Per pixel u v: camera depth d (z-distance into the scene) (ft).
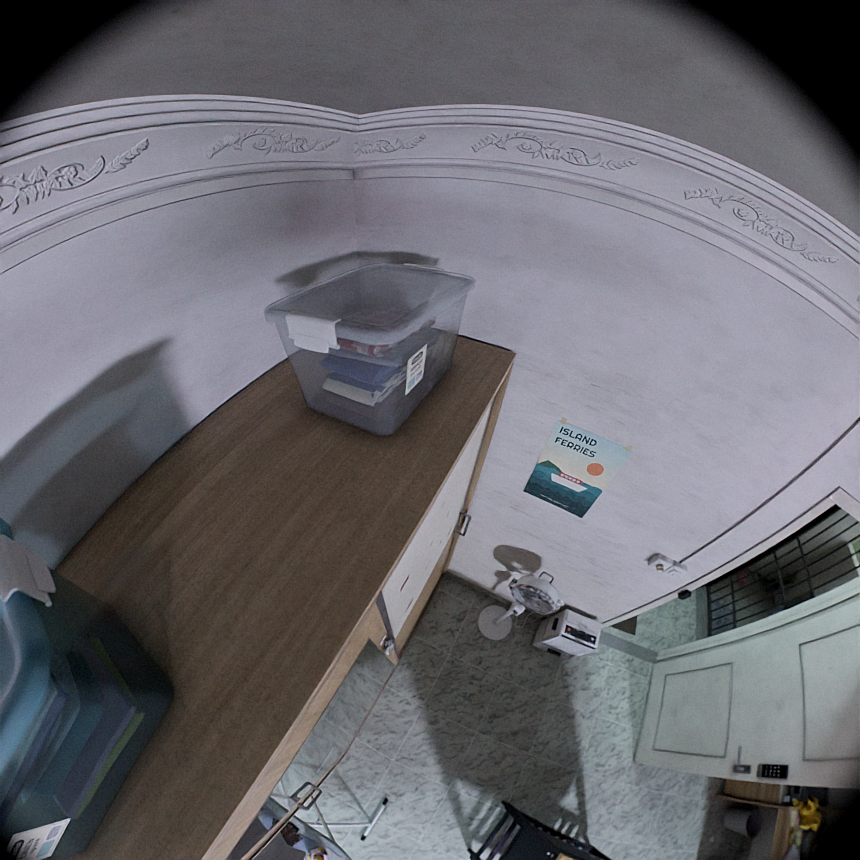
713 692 3.713
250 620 1.169
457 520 5.159
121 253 0.989
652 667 6.049
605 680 6.009
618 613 5.201
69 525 1.238
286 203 1.735
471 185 1.811
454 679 6.267
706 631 6.443
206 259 1.474
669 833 3.142
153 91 0.441
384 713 5.734
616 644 6.582
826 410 1.250
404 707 5.838
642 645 6.477
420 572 3.356
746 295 1.283
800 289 0.950
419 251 2.464
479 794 4.539
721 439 2.114
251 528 1.468
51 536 1.126
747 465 2.067
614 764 4.626
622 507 3.410
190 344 1.682
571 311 2.221
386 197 2.158
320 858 2.125
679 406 2.204
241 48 0.389
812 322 1.022
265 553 1.384
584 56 0.415
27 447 0.899
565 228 1.752
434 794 4.568
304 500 1.594
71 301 0.872
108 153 0.567
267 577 1.306
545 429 3.269
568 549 4.593
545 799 4.332
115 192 0.751
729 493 2.373
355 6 0.291
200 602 1.192
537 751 5.085
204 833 0.569
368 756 5.087
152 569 1.263
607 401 2.621
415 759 5.081
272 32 0.348
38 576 0.545
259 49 0.423
